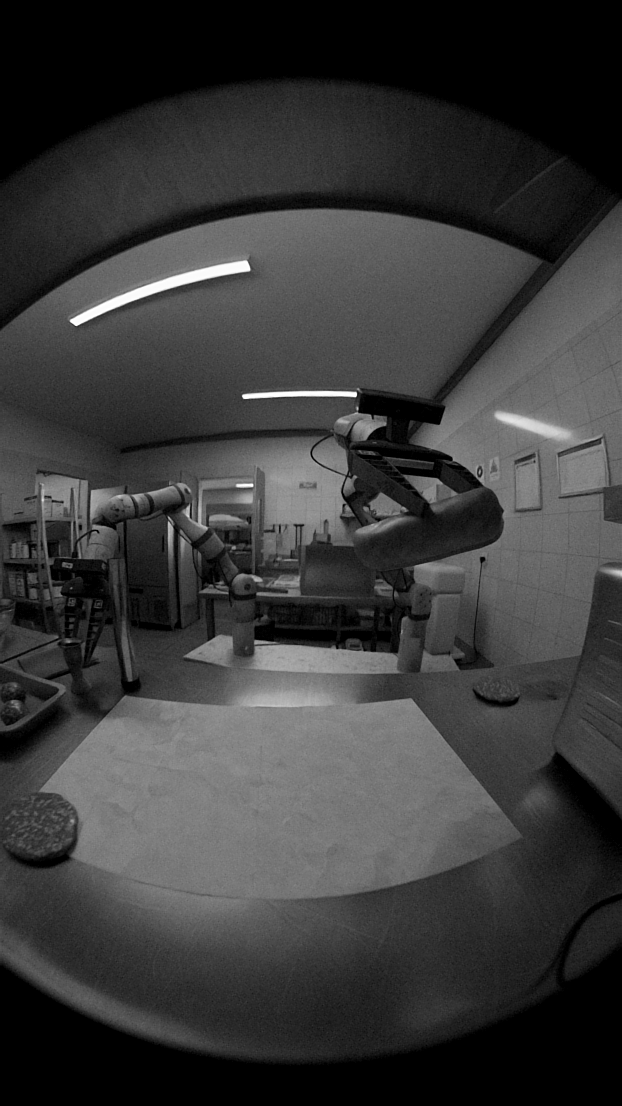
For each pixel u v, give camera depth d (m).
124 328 1.264
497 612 1.578
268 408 2.910
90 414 2.438
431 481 2.779
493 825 0.188
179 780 0.280
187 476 3.461
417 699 0.495
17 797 0.155
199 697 0.494
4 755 0.205
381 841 0.202
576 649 0.862
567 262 0.376
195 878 0.148
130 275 0.817
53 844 0.119
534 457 1.146
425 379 2.063
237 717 0.440
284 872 0.169
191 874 0.152
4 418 1.609
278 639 3.339
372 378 2.179
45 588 1.941
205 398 2.567
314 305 1.292
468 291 0.937
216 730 0.398
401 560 0.254
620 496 0.199
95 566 0.471
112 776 0.256
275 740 0.385
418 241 0.681
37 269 0.101
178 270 0.878
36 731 0.284
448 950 0.062
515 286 0.756
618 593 0.192
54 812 0.158
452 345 1.502
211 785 0.281
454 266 0.784
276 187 0.096
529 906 0.072
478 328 1.235
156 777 0.276
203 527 0.977
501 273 0.709
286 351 1.826
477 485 0.279
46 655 0.529
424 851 0.179
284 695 0.525
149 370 1.877
